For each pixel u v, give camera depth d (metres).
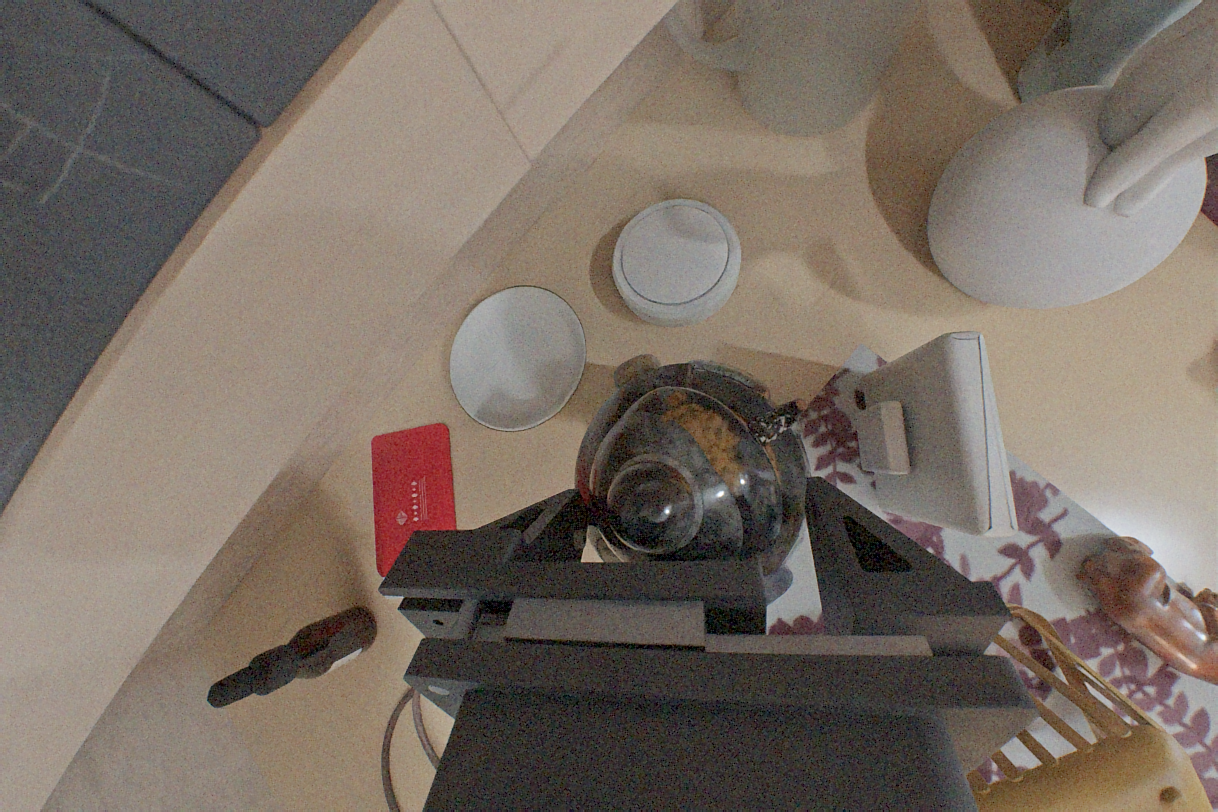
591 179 0.266
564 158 0.251
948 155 0.218
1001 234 0.151
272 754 0.252
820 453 0.208
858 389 0.209
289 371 0.062
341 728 0.244
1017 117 0.146
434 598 0.096
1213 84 0.079
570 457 0.239
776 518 0.106
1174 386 0.178
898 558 0.097
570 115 0.070
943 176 0.176
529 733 0.064
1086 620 0.172
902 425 0.157
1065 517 0.180
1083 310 0.192
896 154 0.224
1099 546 0.175
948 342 0.133
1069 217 0.134
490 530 0.097
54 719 0.066
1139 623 0.152
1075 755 0.111
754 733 0.058
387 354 0.250
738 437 0.106
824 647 0.069
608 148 0.267
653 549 0.094
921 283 0.211
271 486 0.246
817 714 0.059
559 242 0.263
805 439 0.211
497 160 0.066
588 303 0.252
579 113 0.236
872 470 0.183
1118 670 0.166
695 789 0.054
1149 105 0.107
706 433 0.106
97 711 0.074
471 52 0.051
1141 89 0.107
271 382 0.061
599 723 0.063
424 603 0.096
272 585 0.272
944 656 0.058
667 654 0.067
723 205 0.242
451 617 0.094
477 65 0.053
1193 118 0.094
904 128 0.226
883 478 0.187
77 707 0.069
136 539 0.059
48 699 0.063
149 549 0.062
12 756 0.063
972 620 0.083
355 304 0.064
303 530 0.273
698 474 0.102
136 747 0.217
